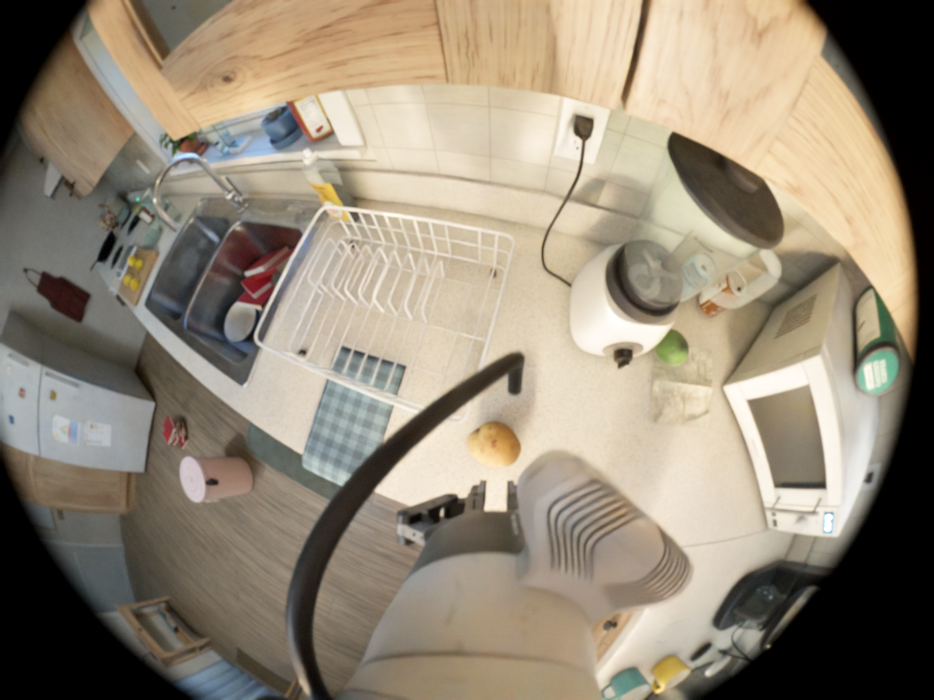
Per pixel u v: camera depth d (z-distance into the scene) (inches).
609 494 2.48
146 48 2.25
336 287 23.83
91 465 26.99
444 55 3.36
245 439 53.91
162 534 40.82
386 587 38.59
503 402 18.69
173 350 24.00
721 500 12.18
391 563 41.09
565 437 17.16
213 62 3.43
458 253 23.58
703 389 16.26
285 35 3.08
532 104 13.82
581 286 17.85
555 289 21.34
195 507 46.32
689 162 6.51
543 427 17.66
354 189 26.37
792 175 2.00
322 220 27.03
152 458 52.43
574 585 2.09
